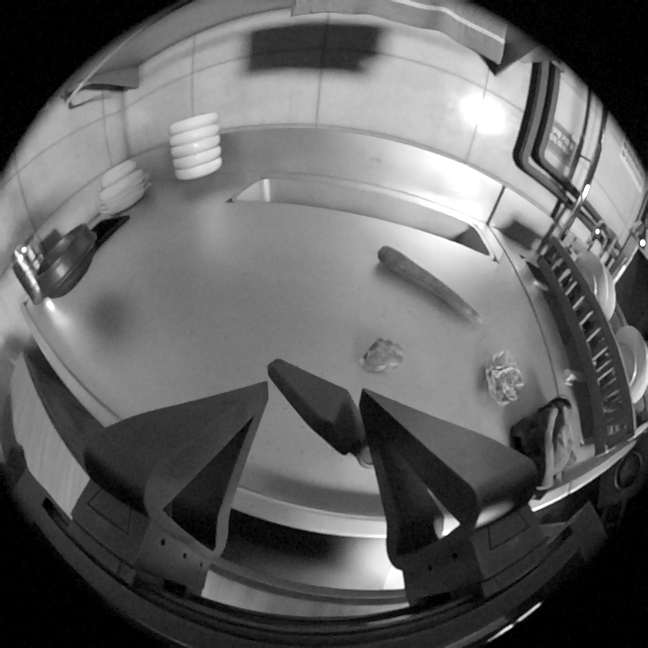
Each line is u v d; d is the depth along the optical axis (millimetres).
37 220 176
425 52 171
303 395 83
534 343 257
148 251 307
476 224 477
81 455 117
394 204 500
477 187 427
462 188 448
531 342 257
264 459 162
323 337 234
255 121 422
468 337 250
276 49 220
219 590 69
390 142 411
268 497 132
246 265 290
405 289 287
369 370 215
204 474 56
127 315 227
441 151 402
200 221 361
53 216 246
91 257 199
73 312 217
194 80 272
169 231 343
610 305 180
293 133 435
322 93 342
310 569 424
